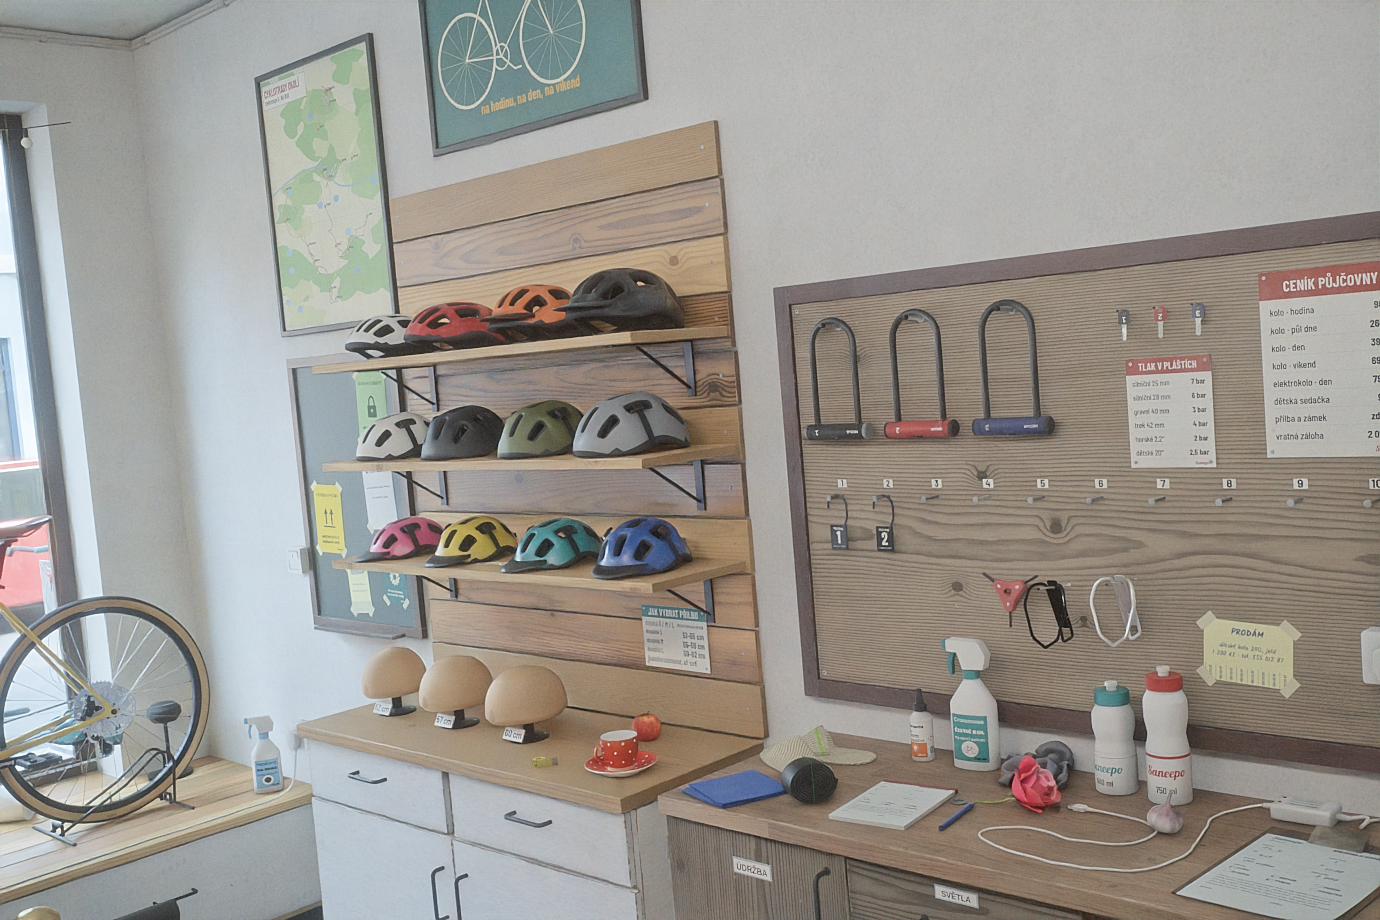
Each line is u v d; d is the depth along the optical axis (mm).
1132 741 2413
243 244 4407
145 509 4788
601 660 3422
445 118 3617
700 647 3172
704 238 3055
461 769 3107
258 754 4403
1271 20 2182
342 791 3506
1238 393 2261
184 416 4808
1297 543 2223
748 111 2930
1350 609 2178
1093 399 2437
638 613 3310
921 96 2635
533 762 3013
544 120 3342
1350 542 2166
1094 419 2440
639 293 2905
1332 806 2187
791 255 2893
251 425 4500
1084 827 2263
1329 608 2200
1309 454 2192
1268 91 2197
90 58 4664
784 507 2983
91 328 4657
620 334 2814
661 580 2858
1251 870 2021
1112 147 2386
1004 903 2129
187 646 4431
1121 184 2382
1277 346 2207
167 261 4767
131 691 4282
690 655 3197
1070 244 2459
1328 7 2123
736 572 3101
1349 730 2199
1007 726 2660
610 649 3394
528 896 3024
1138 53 2336
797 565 2936
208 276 4584
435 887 3213
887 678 2816
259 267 4356
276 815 4297
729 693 3130
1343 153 2131
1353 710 2192
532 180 3397
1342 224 2115
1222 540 2306
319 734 3514
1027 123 2490
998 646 2627
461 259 3625
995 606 2622
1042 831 2258
